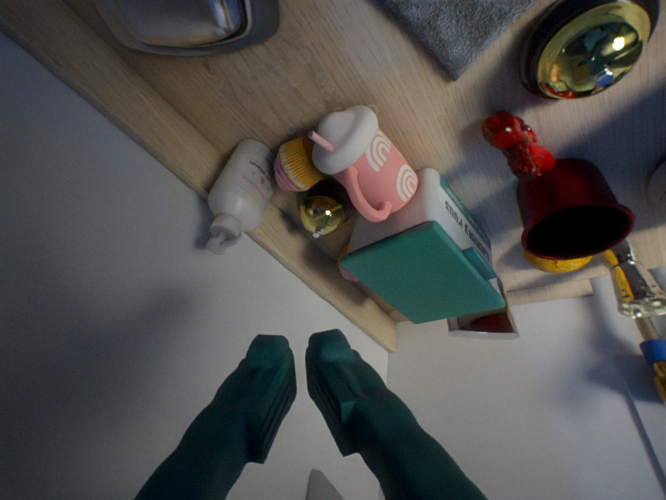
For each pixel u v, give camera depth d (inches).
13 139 11.31
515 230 17.58
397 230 13.98
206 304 15.30
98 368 11.39
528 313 22.19
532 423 18.62
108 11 12.92
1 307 9.97
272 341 5.17
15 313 10.16
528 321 21.89
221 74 14.13
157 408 12.49
